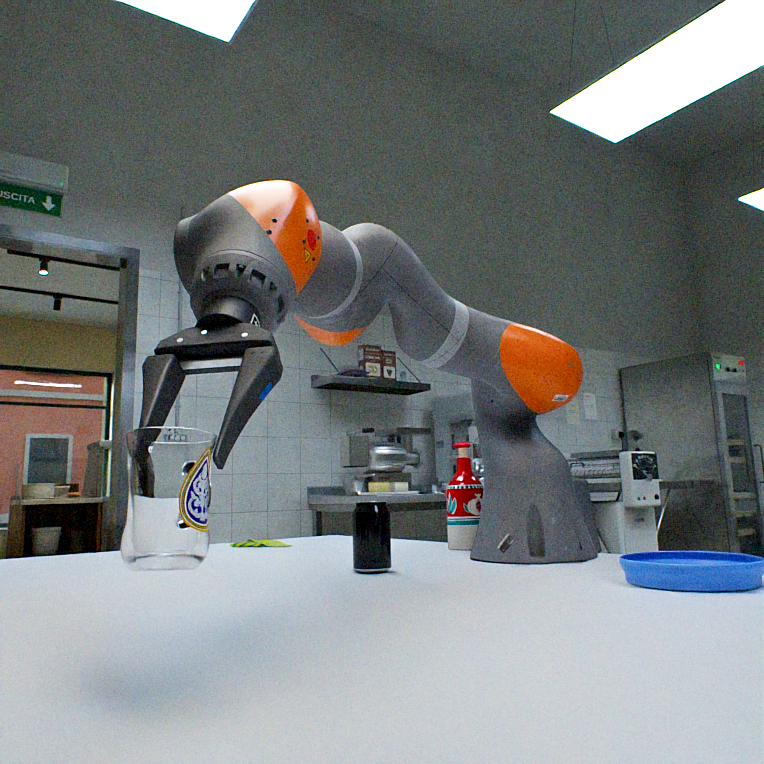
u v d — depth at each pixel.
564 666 0.486
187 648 0.577
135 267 3.236
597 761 0.317
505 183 4.973
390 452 3.486
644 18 4.477
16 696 0.449
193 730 0.374
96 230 3.163
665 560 0.962
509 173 5.019
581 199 5.507
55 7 3.220
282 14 4.013
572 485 1.235
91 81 3.265
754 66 3.074
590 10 4.388
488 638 0.583
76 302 7.594
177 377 0.592
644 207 6.060
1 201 2.939
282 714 0.397
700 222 6.372
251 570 1.163
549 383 1.193
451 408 3.944
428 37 4.606
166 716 0.399
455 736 0.354
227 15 2.656
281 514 3.485
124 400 3.105
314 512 3.543
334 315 0.944
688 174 6.515
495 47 4.729
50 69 3.159
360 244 1.055
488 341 1.176
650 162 6.250
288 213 0.690
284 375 3.627
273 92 3.883
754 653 0.507
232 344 0.585
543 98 5.366
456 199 4.637
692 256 6.415
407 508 3.133
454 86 4.814
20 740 0.366
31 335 8.203
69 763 0.332
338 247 0.865
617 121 3.506
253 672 0.493
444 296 1.153
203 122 3.586
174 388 0.585
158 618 0.724
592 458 4.473
